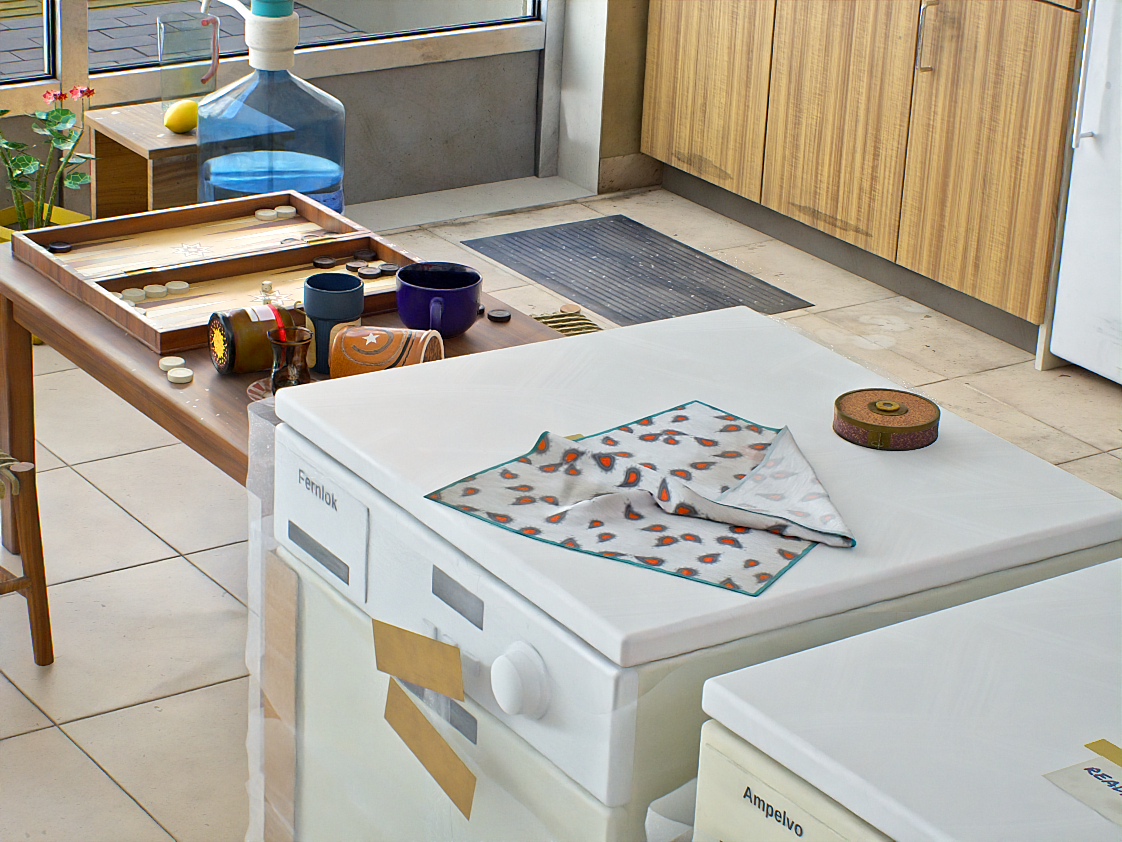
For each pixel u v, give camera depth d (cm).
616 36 595.6
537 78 609.6
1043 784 195.2
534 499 238.9
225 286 394.2
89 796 353.7
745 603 221.8
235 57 563.2
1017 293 515.7
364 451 247.7
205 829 347.5
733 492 242.0
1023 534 237.3
